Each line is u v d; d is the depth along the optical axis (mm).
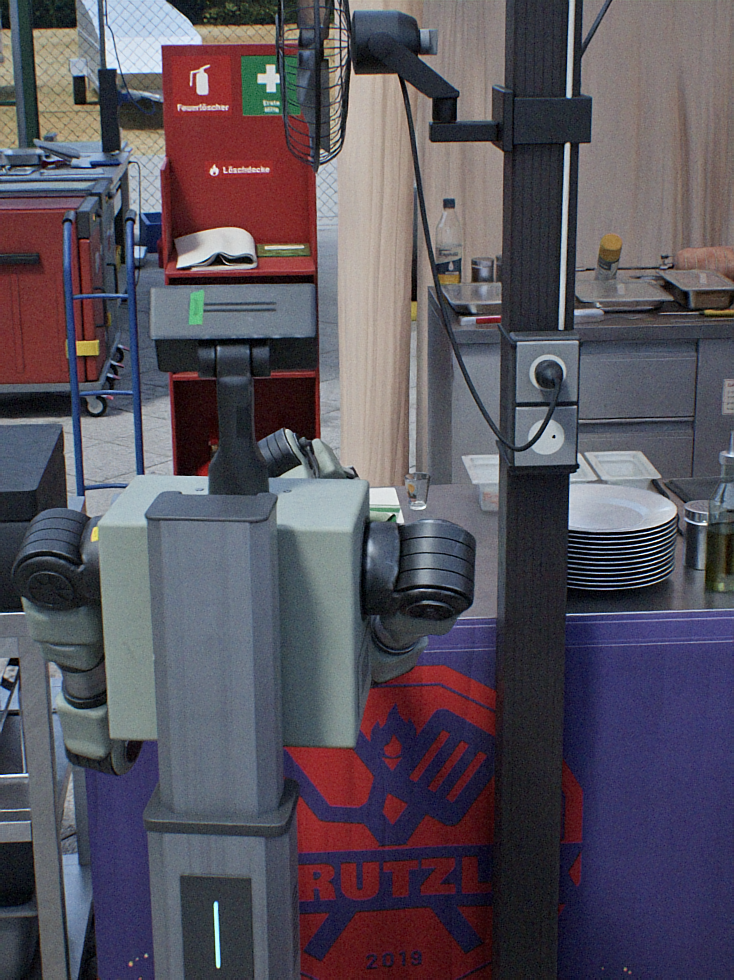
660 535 2613
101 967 2646
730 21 5153
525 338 2263
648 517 2642
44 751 2643
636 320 4617
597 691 2564
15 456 2708
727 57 5170
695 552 2710
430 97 2198
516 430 2289
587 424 4668
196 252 4758
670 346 4618
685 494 3086
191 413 5162
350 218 4379
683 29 5139
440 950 2676
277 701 1853
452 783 2595
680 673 2565
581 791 2608
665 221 5308
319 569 1872
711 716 2589
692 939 2695
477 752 2583
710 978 2723
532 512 2378
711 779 2619
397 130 4184
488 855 2634
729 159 5276
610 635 2540
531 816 2517
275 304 1884
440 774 2589
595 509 2705
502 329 2348
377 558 1938
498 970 2603
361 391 4442
